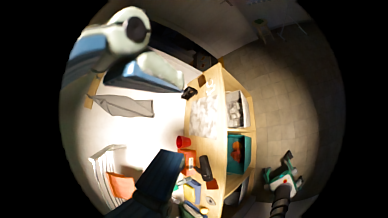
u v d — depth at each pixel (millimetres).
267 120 997
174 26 1110
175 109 820
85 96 232
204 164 513
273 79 988
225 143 484
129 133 498
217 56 1921
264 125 1017
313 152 357
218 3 634
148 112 576
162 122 708
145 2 426
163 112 732
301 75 621
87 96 243
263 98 1091
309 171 294
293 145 637
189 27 1149
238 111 1165
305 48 442
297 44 555
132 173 419
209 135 572
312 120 476
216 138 525
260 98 1127
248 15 805
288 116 774
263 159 899
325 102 294
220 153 483
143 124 592
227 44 1506
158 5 566
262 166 873
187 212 391
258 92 1163
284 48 789
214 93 624
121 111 440
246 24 940
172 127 763
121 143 435
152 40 1979
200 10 796
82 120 198
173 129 765
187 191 507
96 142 276
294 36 545
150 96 671
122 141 444
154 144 618
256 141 1052
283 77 861
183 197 620
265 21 650
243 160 1043
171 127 756
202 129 634
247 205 583
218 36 1336
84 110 223
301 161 468
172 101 813
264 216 283
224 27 1112
